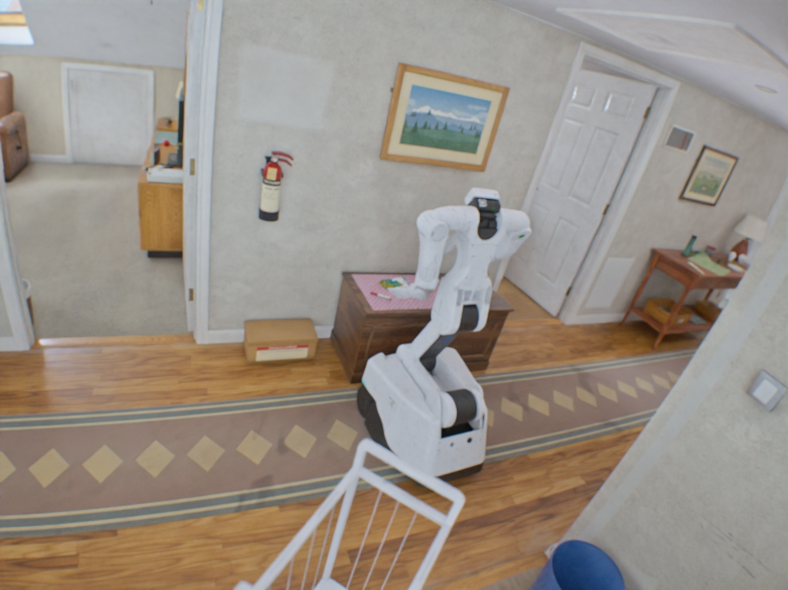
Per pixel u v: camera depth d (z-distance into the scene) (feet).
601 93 10.956
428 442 6.327
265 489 6.107
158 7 12.443
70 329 8.025
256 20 6.041
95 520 5.098
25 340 7.186
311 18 6.282
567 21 6.974
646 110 9.900
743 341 3.798
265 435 6.945
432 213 5.499
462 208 5.605
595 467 7.783
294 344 8.461
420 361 7.178
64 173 14.750
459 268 6.095
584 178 11.626
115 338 8.094
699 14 4.067
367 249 8.810
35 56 13.503
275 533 5.576
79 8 11.875
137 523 5.221
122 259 10.616
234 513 5.690
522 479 7.233
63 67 14.017
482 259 5.972
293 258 8.324
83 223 11.812
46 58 13.683
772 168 12.546
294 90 6.758
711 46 5.217
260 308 8.651
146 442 6.311
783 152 12.356
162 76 15.461
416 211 8.746
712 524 3.963
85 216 12.205
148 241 10.670
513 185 9.263
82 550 4.739
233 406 7.326
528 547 6.108
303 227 8.058
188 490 5.811
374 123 7.498
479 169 8.664
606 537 5.155
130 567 4.738
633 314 13.620
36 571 4.345
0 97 12.978
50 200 12.651
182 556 5.022
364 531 5.873
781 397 3.443
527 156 8.993
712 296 15.173
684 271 11.372
